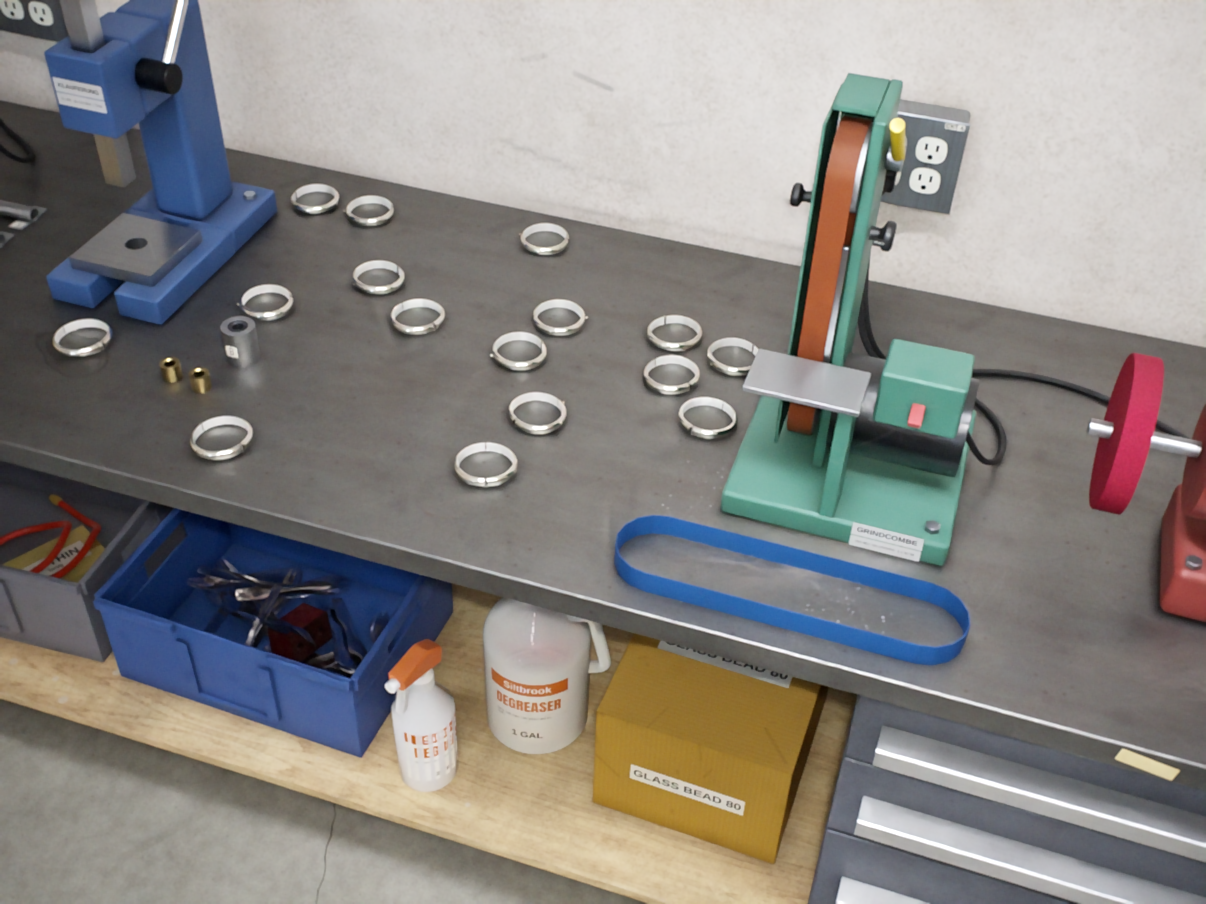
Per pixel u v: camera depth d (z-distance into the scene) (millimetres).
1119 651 1249
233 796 2104
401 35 1722
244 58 1823
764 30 1562
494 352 1552
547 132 1741
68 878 1991
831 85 1577
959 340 1615
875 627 1261
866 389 1253
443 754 1808
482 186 1827
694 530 1330
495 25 1670
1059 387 1551
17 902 1960
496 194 1828
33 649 2023
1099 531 1371
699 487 1402
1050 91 1500
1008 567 1327
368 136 1837
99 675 1989
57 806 2082
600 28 1627
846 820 1451
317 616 2002
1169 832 1254
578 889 2000
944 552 1309
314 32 1761
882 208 1655
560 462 1425
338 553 2110
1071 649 1249
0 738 2175
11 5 1832
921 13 1492
